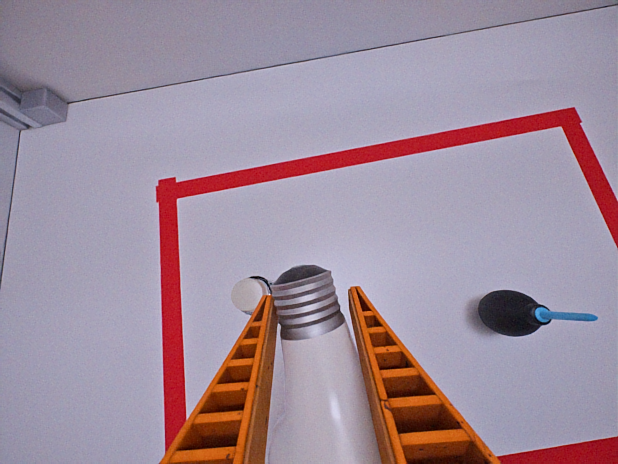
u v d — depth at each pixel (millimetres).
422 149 382
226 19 354
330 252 353
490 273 335
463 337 319
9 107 384
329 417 85
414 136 388
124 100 433
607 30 415
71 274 365
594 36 414
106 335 342
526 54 412
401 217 359
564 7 416
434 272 339
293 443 87
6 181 397
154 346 336
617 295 321
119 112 428
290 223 366
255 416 67
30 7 307
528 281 330
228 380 82
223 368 80
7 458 314
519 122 384
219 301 345
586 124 378
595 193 353
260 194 379
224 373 80
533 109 388
